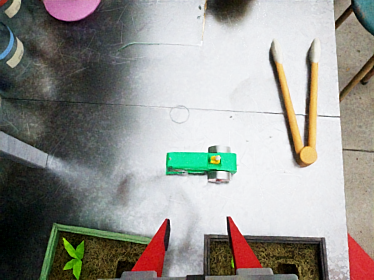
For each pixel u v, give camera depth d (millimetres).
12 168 486
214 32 537
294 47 522
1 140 376
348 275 424
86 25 552
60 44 544
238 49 526
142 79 518
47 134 499
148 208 460
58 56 538
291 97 498
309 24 533
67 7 551
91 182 475
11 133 503
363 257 1226
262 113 493
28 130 503
